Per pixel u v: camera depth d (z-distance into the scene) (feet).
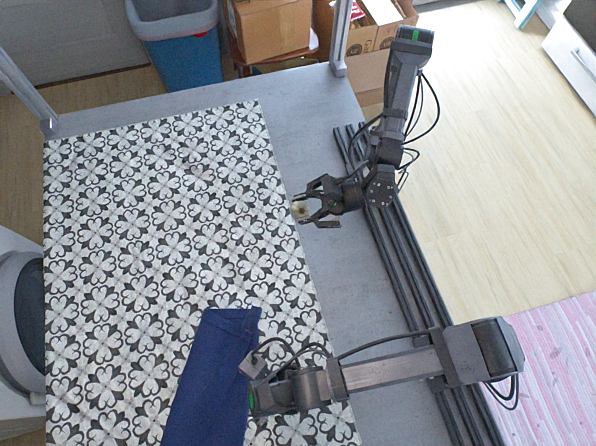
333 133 4.106
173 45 6.224
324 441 2.921
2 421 3.526
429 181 6.804
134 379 3.090
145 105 4.251
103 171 3.893
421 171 6.888
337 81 4.417
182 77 6.889
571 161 7.003
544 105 7.541
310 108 4.251
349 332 3.259
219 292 3.389
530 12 8.128
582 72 7.308
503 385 5.409
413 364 1.853
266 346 3.204
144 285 3.410
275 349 3.195
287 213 3.714
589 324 5.772
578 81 7.437
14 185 6.706
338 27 3.980
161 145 4.029
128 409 3.000
